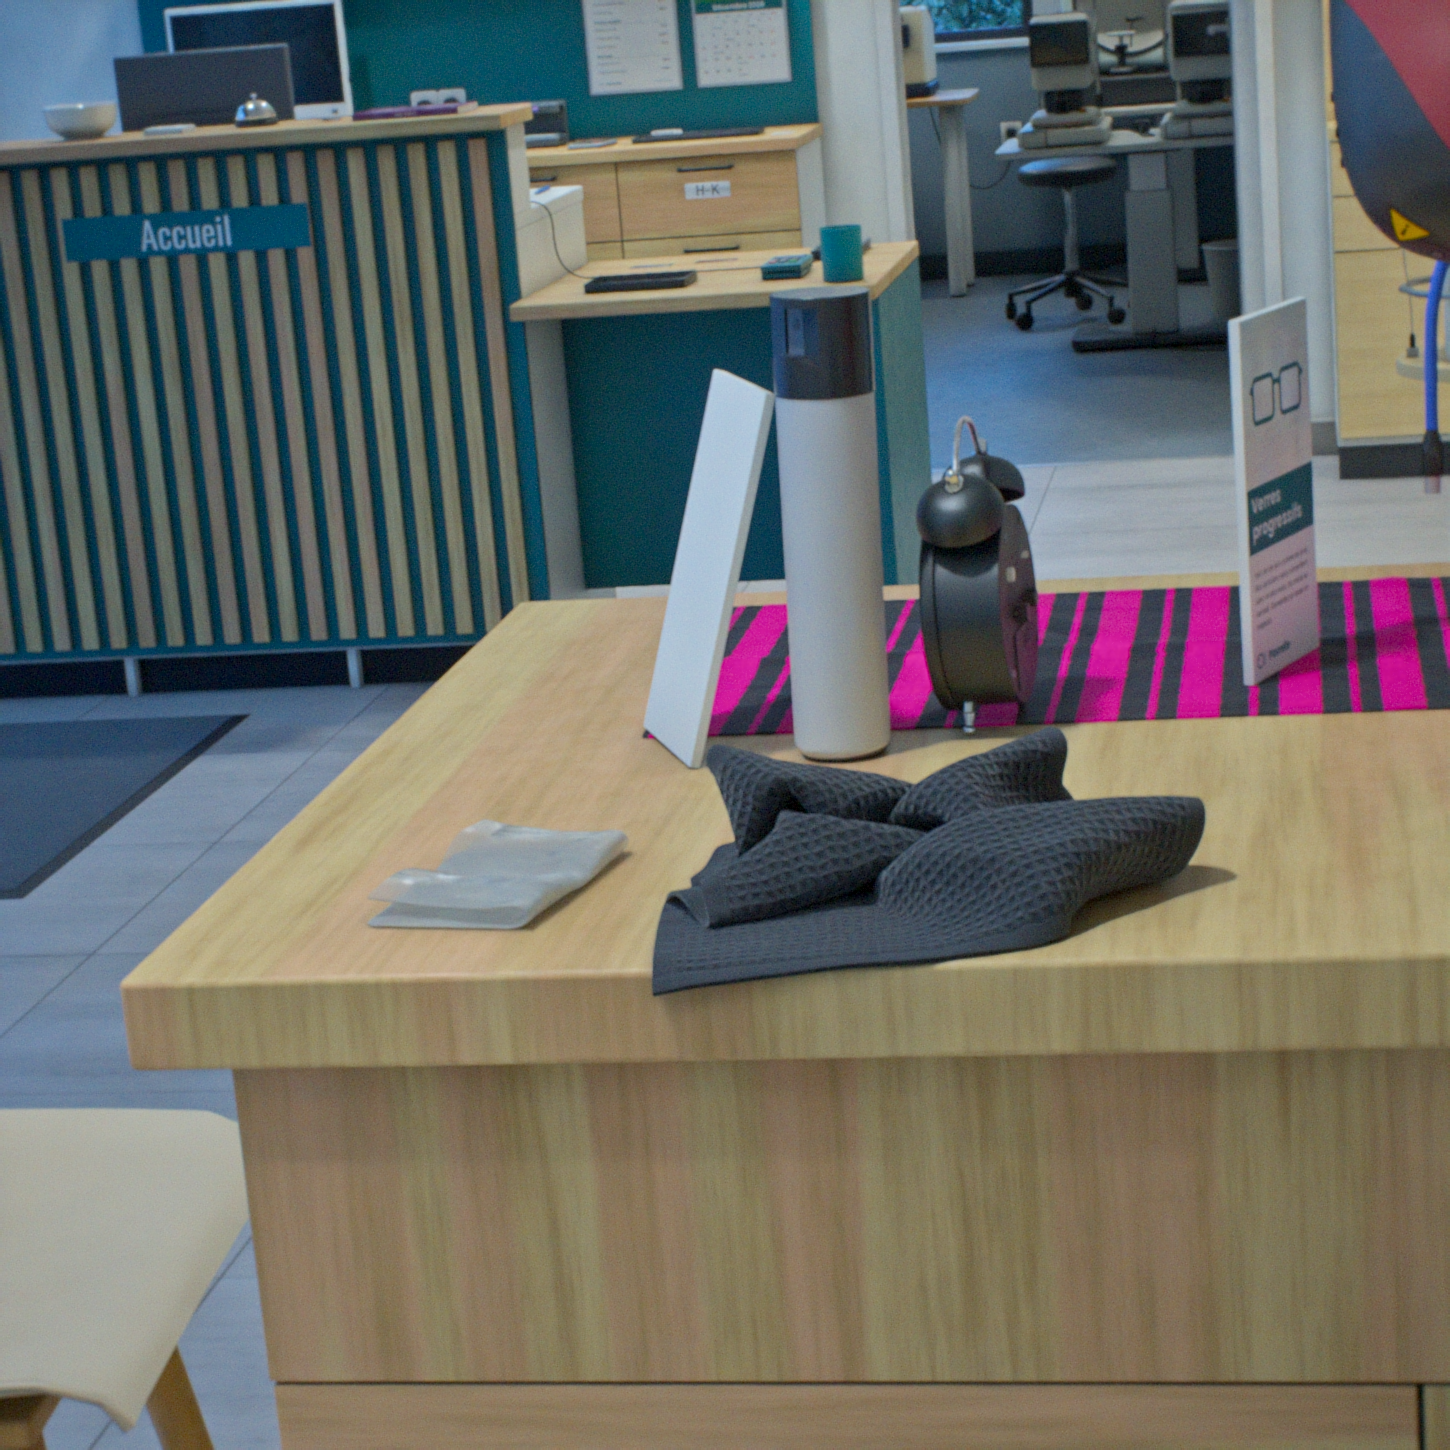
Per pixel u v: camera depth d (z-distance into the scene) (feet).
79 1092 14.043
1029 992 4.658
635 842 5.413
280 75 21.019
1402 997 4.569
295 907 5.201
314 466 20.923
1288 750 5.651
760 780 5.027
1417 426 25.401
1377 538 23.435
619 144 26.278
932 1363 5.116
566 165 25.928
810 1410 5.171
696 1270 5.143
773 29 26.724
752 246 25.842
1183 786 5.479
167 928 16.336
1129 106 38.943
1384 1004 4.576
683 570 6.041
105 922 16.527
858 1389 5.148
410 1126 5.163
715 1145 5.084
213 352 20.843
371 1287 5.246
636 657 6.789
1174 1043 4.642
